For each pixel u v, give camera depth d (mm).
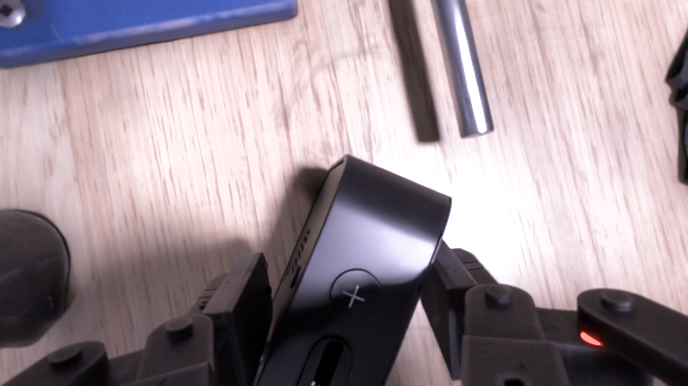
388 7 171
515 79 172
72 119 161
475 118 133
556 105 172
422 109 169
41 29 151
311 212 156
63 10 151
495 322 69
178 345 73
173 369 66
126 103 163
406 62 170
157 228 161
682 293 170
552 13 174
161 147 163
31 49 151
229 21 158
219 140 164
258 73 166
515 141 170
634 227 171
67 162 160
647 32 176
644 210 171
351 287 95
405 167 167
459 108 136
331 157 166
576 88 173
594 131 172
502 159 170
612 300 68
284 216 164
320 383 93
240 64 166
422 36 171
